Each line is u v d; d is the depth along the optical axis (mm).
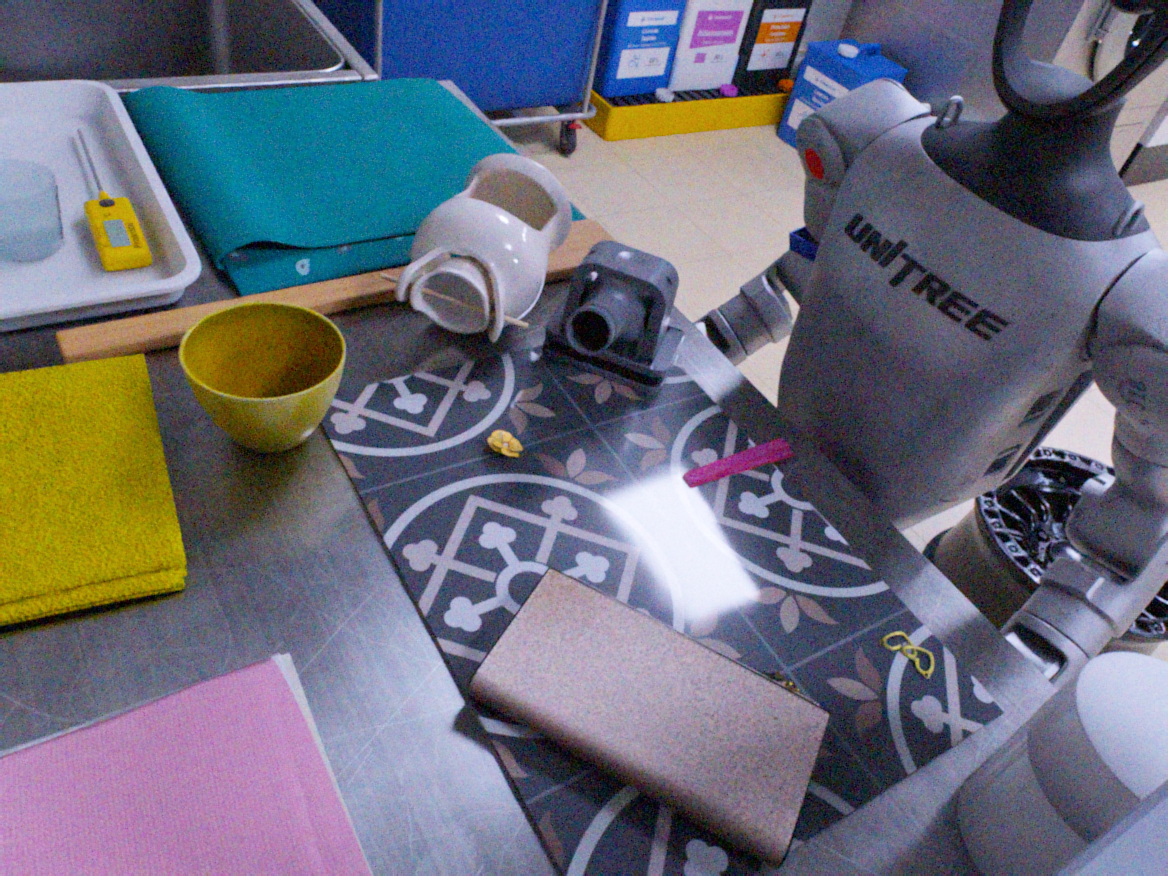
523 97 2768
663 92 3212
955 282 568
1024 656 646
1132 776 386
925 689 546
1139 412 538
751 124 3428
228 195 764
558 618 511
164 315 652
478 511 585
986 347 563
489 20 2522
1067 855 421
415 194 852
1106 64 2837
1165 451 557
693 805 447
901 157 603
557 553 571
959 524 1828
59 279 678
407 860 423
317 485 580
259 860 391
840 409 679
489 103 2720
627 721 471
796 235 823
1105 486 661
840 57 3104
